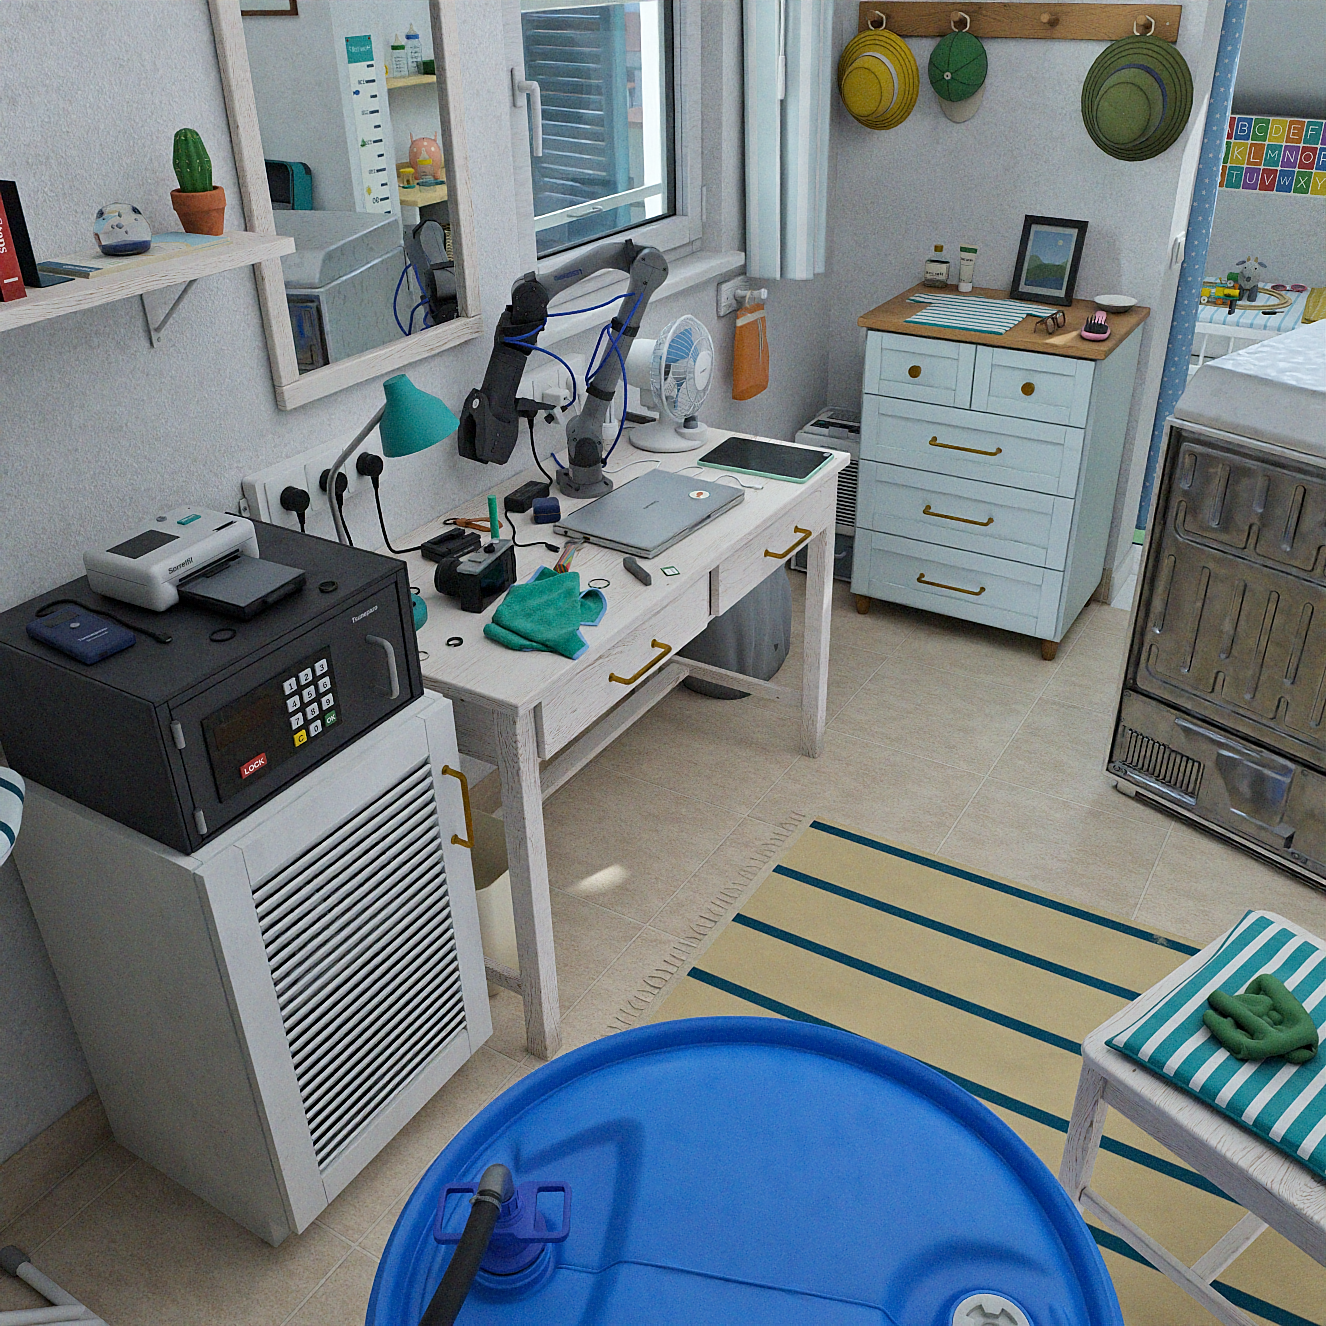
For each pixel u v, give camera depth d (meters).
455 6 2.089
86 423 1.695
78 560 1.737
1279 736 2.452
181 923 1.547
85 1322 1.711
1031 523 3.167
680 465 2.580
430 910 1.889
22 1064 1.861
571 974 2.358
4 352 1.570
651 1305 0.815
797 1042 1.036
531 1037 2.164
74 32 1.542
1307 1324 1.719
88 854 1.604
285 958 1.643
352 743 1.697
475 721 1.888
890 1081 1.003
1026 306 3.203
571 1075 1.012
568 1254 0.871
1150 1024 1.588
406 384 1.810
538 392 2.497
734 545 2.253
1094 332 2.925
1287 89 5.065
